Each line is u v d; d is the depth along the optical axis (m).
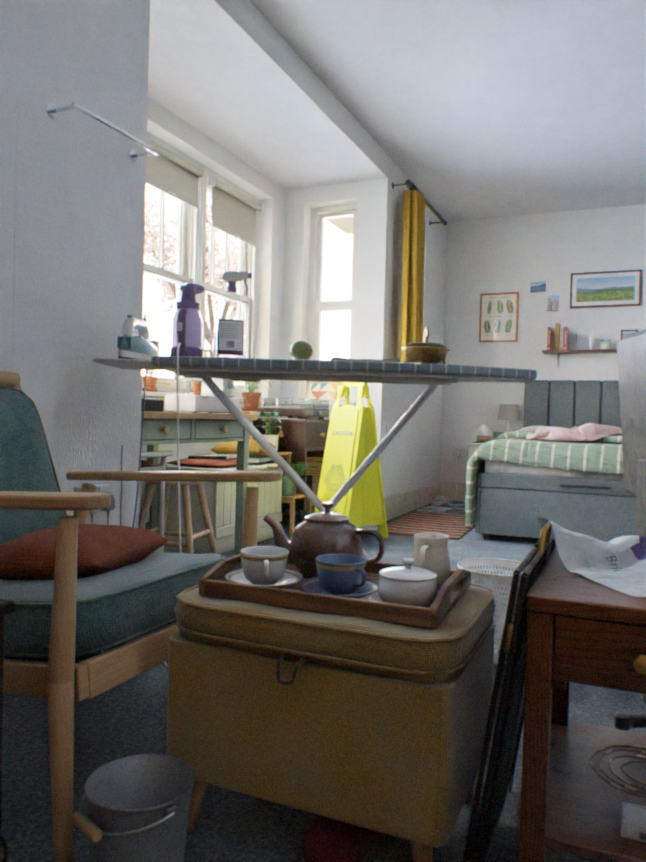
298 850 1.164
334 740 1.061
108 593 1.228
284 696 1.096
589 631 0.918
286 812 1.275
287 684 1.056
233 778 1.135
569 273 5.941
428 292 5.861
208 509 3.261
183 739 1.174
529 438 4.515
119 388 2.357
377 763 1.033
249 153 4.428
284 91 3.568
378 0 3.019
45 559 1.378
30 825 1.212
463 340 6.315
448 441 6.379
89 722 1.622
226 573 1.267
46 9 2.011
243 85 3.515
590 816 0.992
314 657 1.066
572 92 3.808
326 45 3.397
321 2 3.045
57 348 2.096
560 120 4.166
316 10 3.106
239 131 4.088
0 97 1.877
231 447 4.003
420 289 5.015
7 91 1.898
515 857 1.160
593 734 1.256
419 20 3.162
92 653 1.214
